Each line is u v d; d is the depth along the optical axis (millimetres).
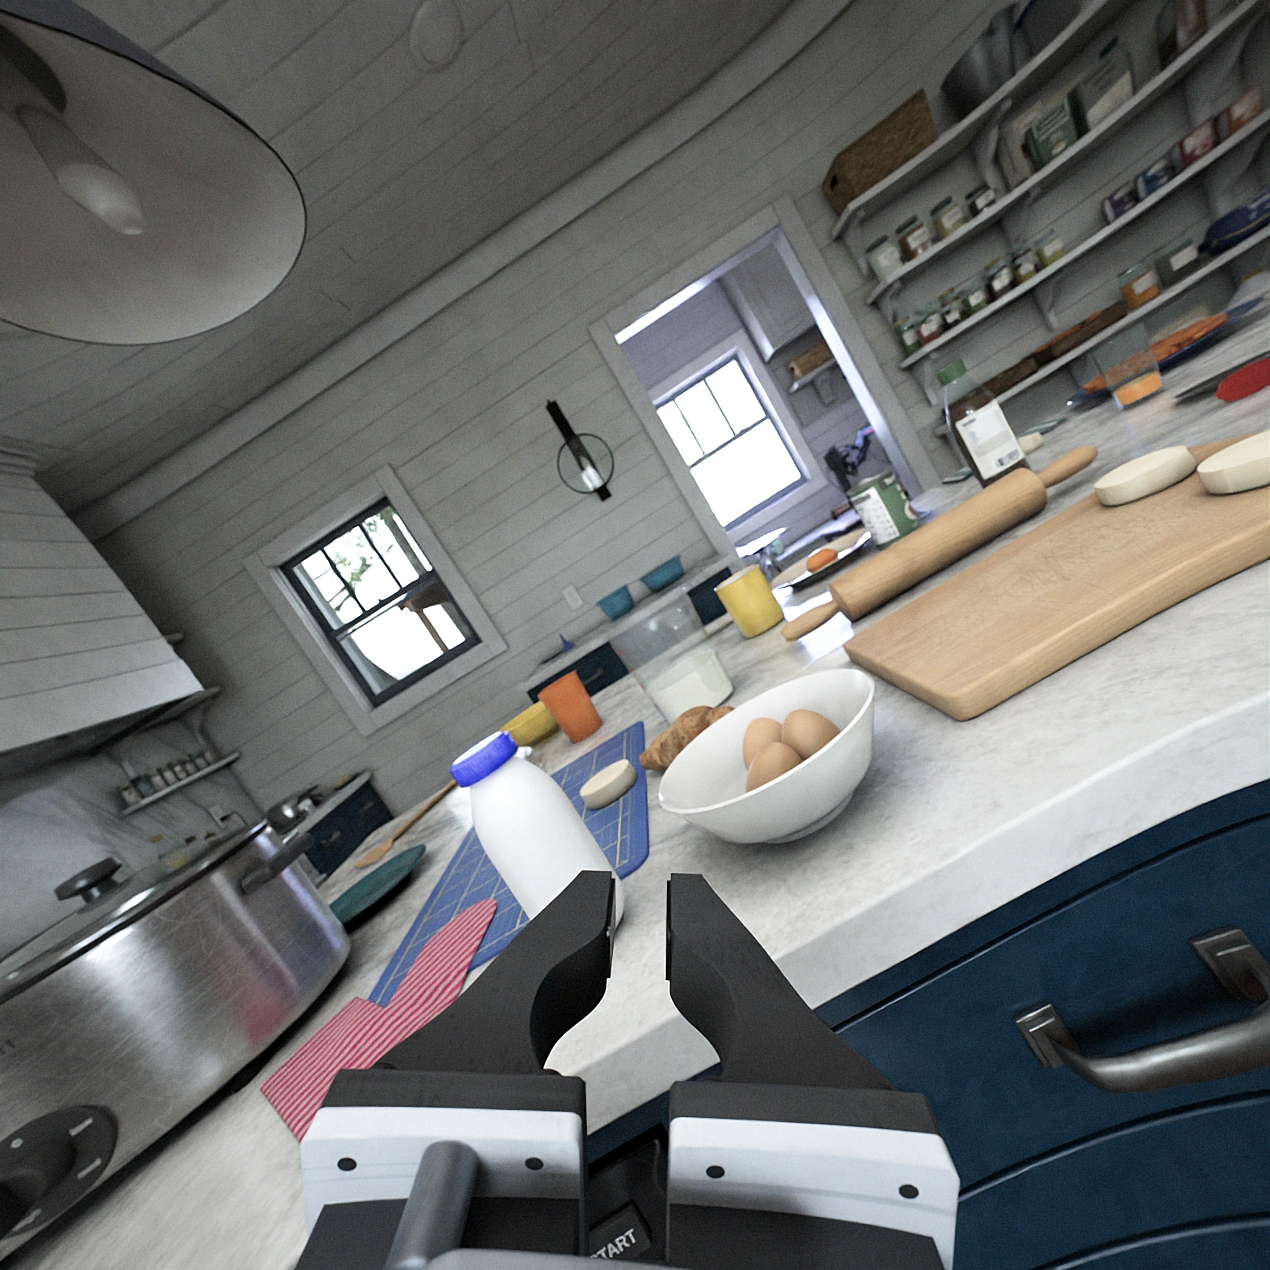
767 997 139
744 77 3030
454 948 589
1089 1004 381
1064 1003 381
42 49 795
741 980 143
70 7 691
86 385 2578
